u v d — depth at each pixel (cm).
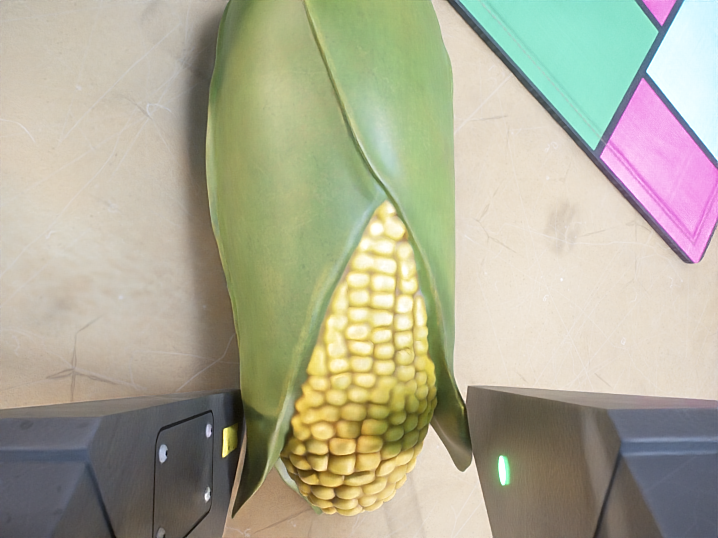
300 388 12.8
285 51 12.6
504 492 12.0
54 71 15.2
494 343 21.0
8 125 14.7
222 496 13.2
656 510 6.1
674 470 6.6
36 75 15.0
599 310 23.4
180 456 10.1
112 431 7.3
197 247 16.6
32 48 15.0
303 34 12.5
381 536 18.5
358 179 12.3
